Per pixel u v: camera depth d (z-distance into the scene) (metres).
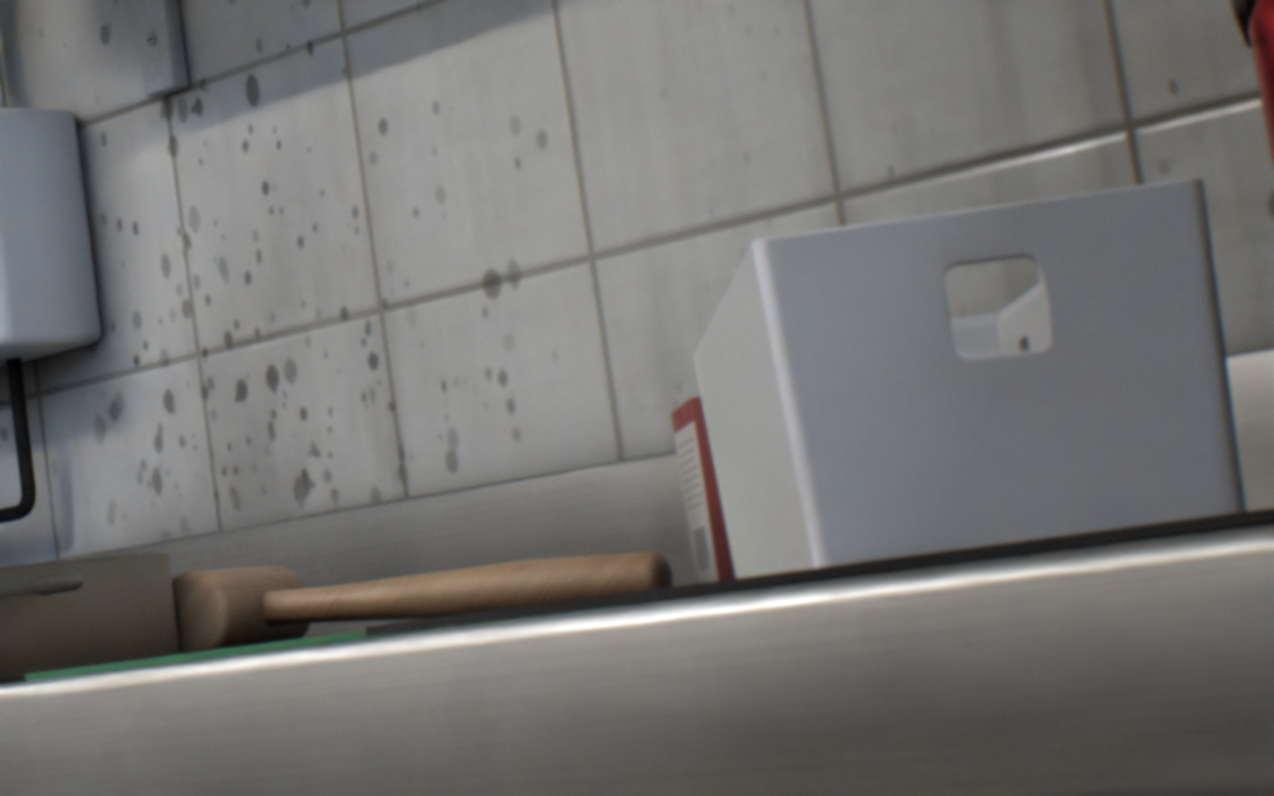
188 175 1.697
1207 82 1.209
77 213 1.751
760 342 0.696
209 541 1.656
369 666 0.585
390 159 1.571
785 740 0.507
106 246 1.753
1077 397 0.657
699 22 1.412
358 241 1.589
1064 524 0.655
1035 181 1.271
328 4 1.608
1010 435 0.658
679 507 1.399
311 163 1.618
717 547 1.193
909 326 0.664
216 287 1.677
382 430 1.574
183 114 1.700
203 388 1.684
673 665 0.526
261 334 1.648
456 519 1.510
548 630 0.550
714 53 1.405
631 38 1.444
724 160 1.400
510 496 1.482
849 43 1.345
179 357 1.701
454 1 1.536
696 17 1.413
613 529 1.430
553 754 0.548
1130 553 0.458
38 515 1.801
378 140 1.578
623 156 1.447
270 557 1.617
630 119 1.444
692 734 0.523
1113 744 0.459
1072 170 1.257
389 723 0.581
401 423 1.563
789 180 1.370
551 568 1.278
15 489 1.819
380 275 1.576
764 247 0.670
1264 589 0.440
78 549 1.771
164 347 1.712
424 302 1.551
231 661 0.618
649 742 0.530
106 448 1.752
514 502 1.479
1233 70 1.200
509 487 1.482
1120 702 0.458
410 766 0.576
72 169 1.755
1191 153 1.215
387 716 0.581
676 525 1.400
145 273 1.725
